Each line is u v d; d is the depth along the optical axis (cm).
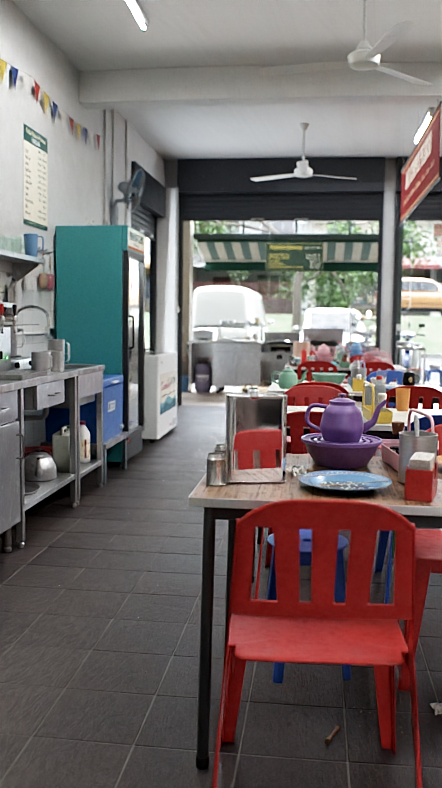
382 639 183.4
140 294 667.1
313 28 567.3
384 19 547.0
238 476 211.9
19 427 393.4
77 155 674.5
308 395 446.8
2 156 514.2
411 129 862.3
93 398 536.5
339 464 233.3
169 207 1038.7
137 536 424.9
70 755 208.1
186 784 195.7
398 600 165.6
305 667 264.9
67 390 491.4
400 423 244.4
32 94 564.2
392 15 539.3
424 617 311.1
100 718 228.4
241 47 610.1
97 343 619.2
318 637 184.9
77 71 667.0
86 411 554.9
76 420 485.0
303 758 208.5
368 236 1286.7
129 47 612.5
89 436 536.4
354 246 1316.6
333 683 253.0
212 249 1361.6
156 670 261.3
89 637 288.0
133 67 662.0
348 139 916.3
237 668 212.7
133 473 600.1
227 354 1259.0
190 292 1310.2
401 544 161.8
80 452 531.2
